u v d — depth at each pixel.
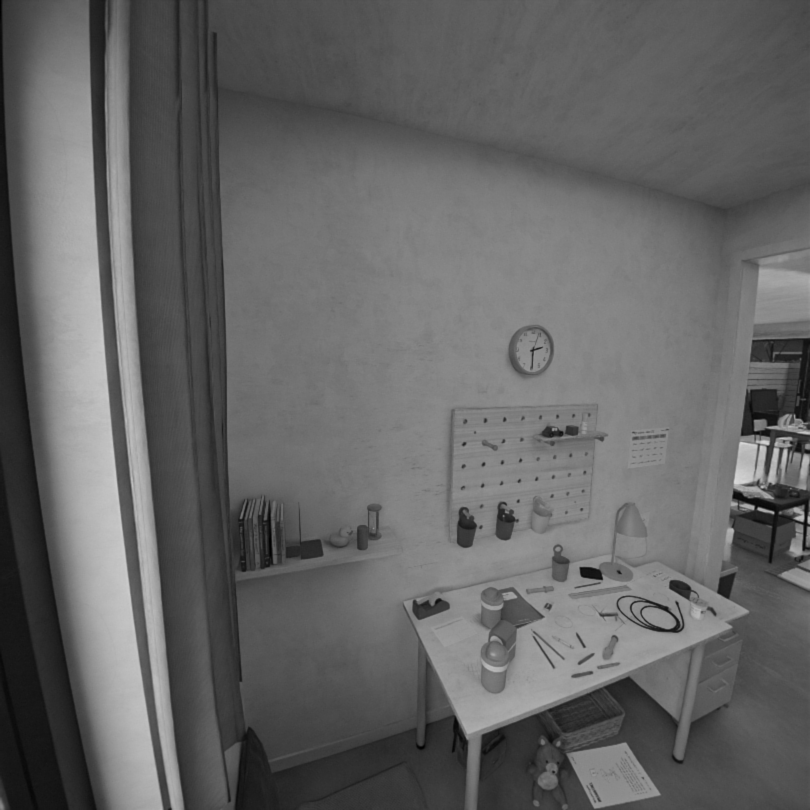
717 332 1.952
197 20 0.458
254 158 1.137
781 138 1.249
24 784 0.399
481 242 1.433
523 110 1.180
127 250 0.354
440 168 1.341
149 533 0.397
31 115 0.373
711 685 1.557
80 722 0.462
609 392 1.754
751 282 1.854
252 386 1.221
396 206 1.306
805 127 1.177
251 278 1.179
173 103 0.392
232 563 0.707
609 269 1.663
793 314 5.639
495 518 1.568
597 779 1.385
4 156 0.366
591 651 1.224
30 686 0.392
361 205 1.265
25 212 0.383
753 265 1.844
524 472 1.589
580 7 0.807
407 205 1.318
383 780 1.377
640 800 1.305
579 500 1.719
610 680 1.113
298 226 1.206
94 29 0.390
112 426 0.439
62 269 0.401
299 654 1.394
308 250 1.226
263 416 1.245
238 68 1.005
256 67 1.003
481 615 1.357
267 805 1.100
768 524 3.262
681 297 1.845
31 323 0.397
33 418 0.409
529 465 1.593
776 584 2.643
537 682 1.103
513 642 1.180
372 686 1.520
